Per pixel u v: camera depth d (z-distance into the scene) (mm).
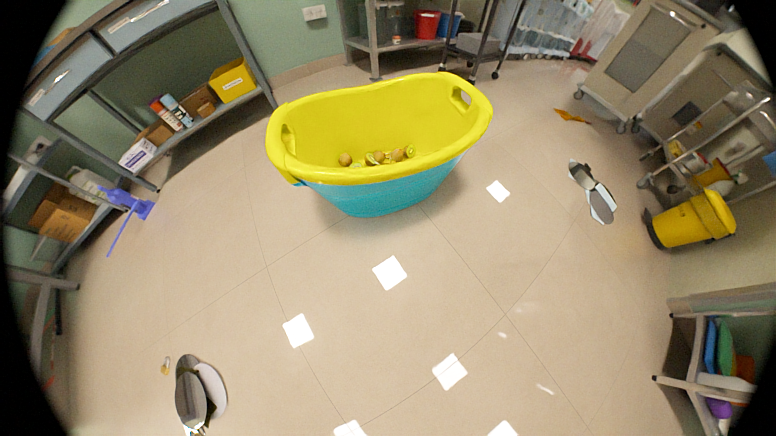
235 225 575
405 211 611
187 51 526
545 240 567
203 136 863
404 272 522
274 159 270
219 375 341
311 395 355
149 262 474
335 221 591
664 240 493
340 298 483
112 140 467
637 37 525
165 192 653
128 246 494
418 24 917
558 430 280
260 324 431
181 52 507
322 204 619
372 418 336
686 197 577
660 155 1007
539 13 1191
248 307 450
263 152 750
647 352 334
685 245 425
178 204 616
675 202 661
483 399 355
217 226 570
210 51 615
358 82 1053
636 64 629
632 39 552
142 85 455
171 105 479
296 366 388
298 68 1062
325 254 540
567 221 605
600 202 643
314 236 565
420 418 337
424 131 609
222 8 346
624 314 420
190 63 583
